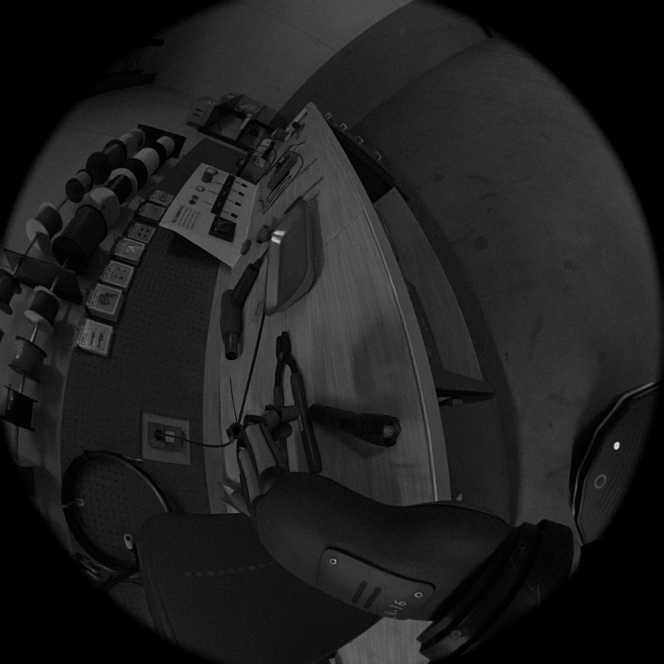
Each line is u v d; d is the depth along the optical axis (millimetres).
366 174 1268
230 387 648
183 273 806
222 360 769
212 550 126
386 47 1146
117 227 622
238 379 604
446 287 949
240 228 935
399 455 217
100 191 425
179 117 1127
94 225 415
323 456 300
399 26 794
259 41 982
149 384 571
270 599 100
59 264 379
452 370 855
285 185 725
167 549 98
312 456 297
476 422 379
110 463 362
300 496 68
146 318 636
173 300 739
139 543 85
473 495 264
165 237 785
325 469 291
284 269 490
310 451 301
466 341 831
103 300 480
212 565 110
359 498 67
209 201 861
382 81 1665
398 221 1247
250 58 1194
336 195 430
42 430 211
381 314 282
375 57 1316
